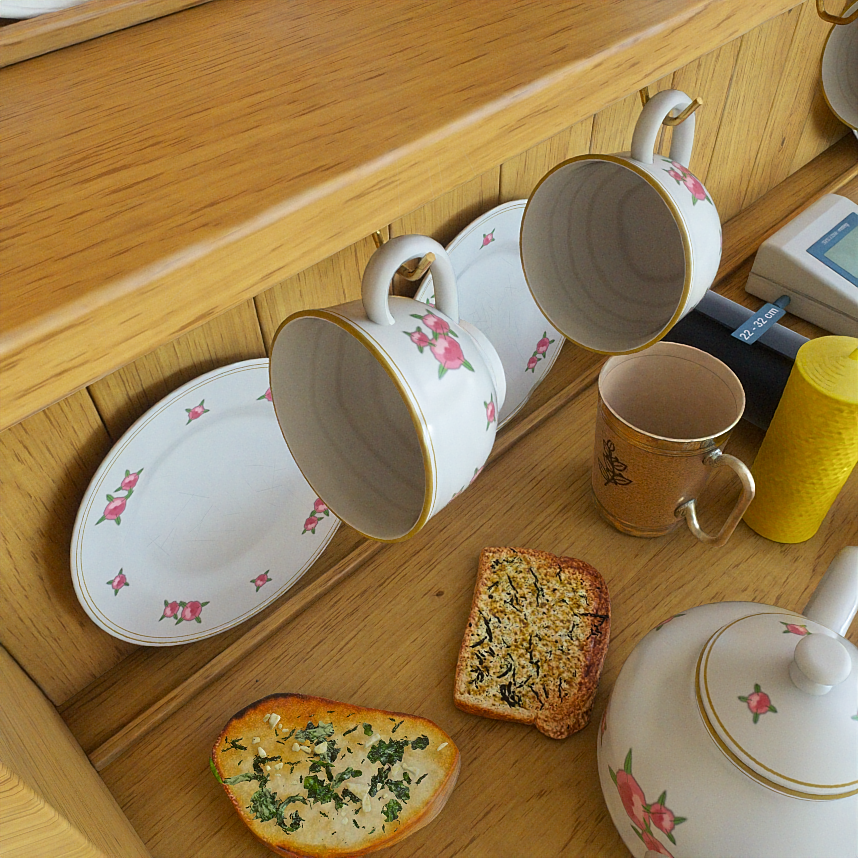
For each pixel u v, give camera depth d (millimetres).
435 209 478
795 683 331
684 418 551
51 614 431
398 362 245
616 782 383
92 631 461
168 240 167
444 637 502
